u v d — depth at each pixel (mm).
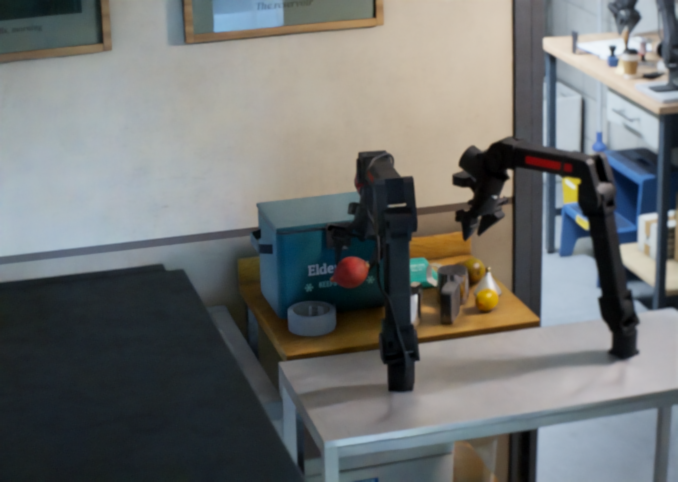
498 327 3940
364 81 4253
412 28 4240
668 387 3571
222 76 4172
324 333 3946
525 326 3955
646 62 6294
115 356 1355
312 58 4208
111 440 1208
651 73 6079
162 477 1149
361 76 4248
